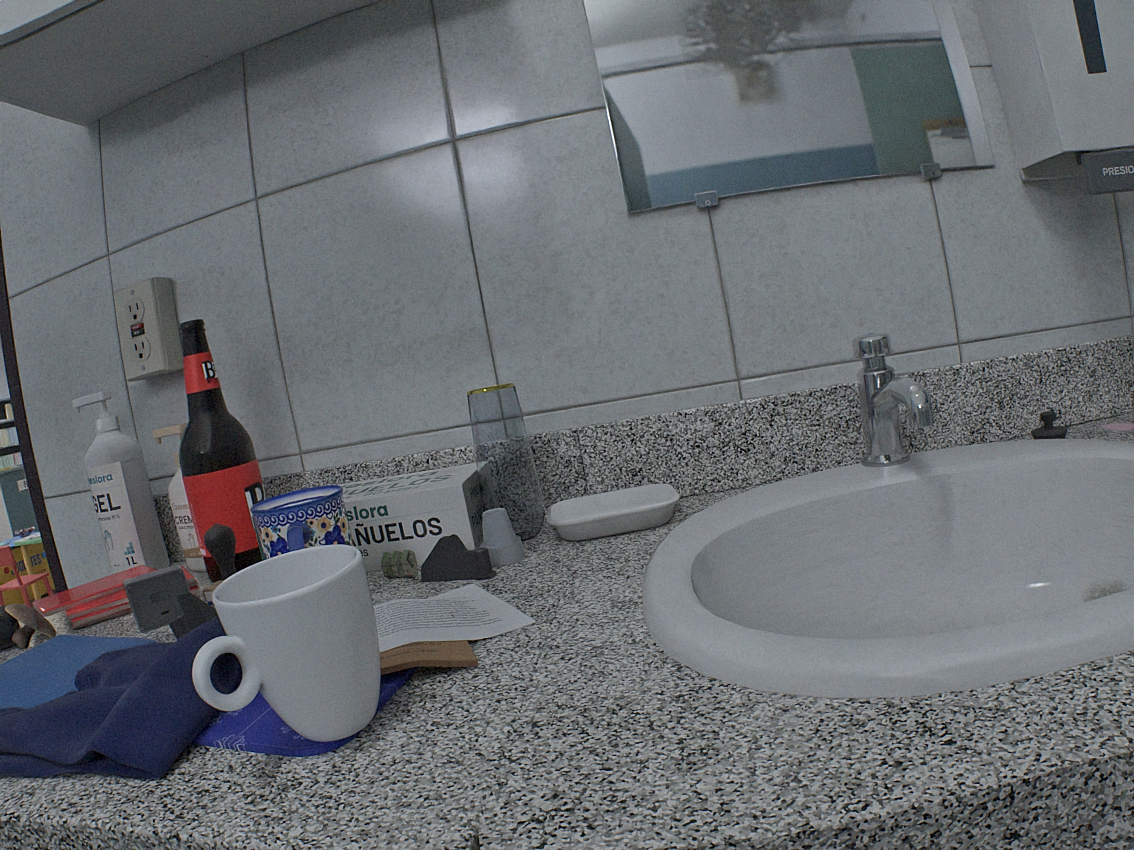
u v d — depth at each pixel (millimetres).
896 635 570
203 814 274
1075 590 515
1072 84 536
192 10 609
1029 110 586
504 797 276
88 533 869
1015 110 614
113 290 813
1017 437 679
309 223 766
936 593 577
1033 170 643
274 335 790
